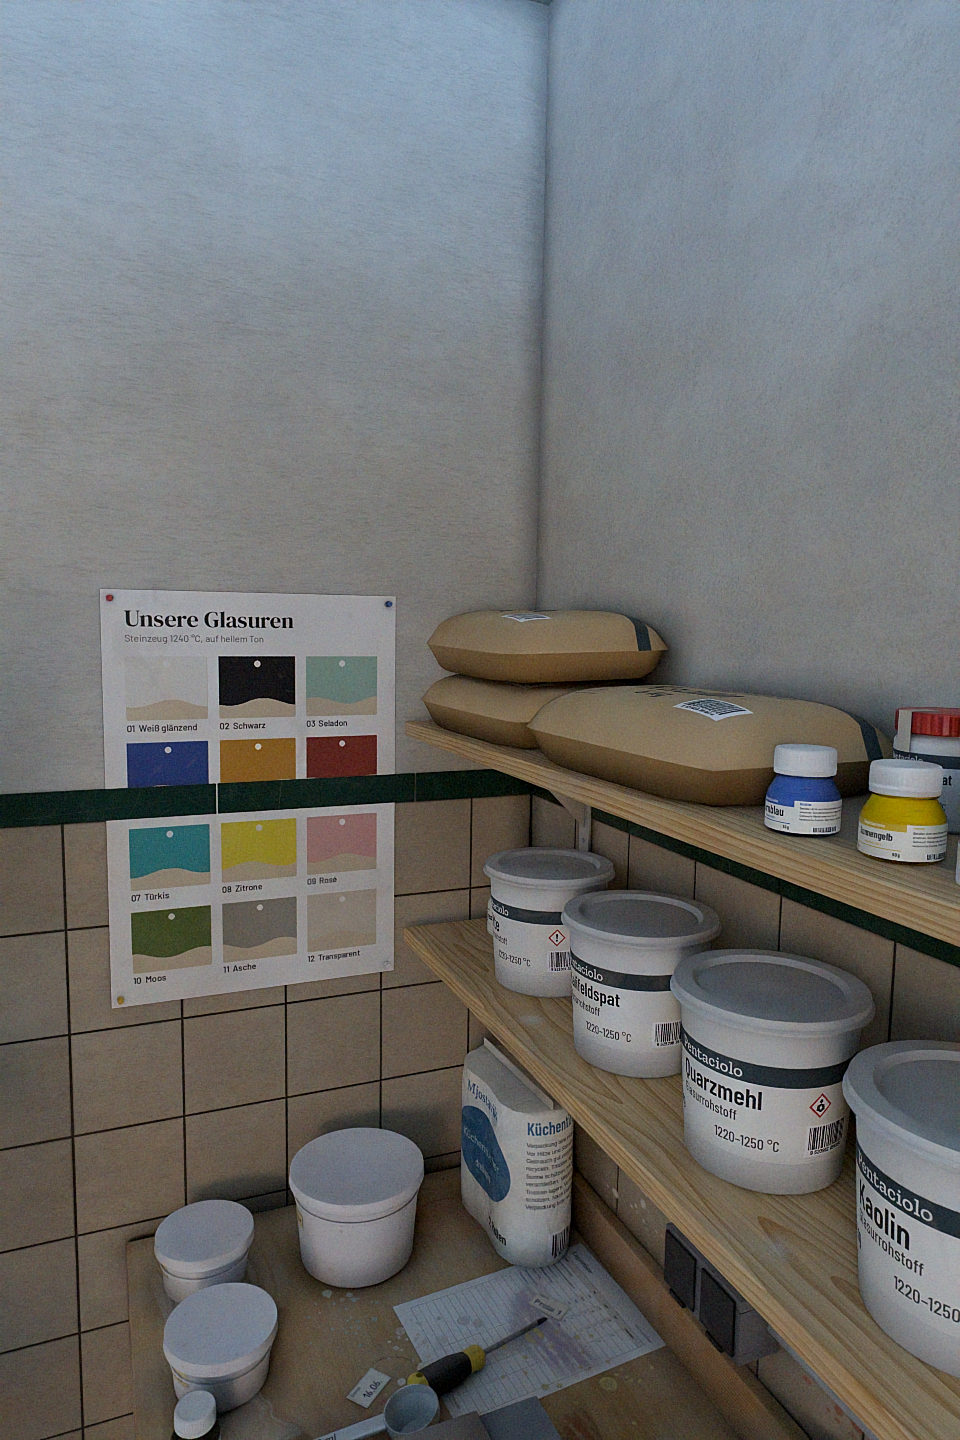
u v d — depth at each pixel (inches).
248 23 49.11
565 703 37.23
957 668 30.29
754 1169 29.96
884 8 32.31
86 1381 53.30
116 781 50.46
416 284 54.04
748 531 39.77
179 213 48.79
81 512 48.47
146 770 51.00
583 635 42.51
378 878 56.91
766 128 38.04
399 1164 51.99
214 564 51.32
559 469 55.66
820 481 35.76
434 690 51.20
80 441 48.10
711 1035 30.29
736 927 41.26
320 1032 56.57
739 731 29.34
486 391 56.39
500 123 54.98
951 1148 21.83
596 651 42.49
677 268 44.02
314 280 51.80
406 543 55.44
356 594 54.59
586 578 52.97
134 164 47.73
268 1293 49.01
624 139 48.01
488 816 59.45
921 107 31.00
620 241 48.64
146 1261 51.31
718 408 41.44
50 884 49.79
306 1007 56.06
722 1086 30.17
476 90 54.22
